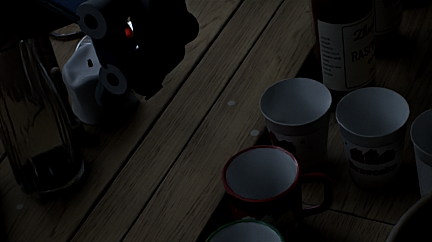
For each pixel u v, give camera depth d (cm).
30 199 98.8
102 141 104.1
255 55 111.8
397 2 111.1
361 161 95.6
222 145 100.7
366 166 95.9
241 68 110.3
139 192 97.1
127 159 101.7
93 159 102.1
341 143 105.2
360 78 105.0
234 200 89.9
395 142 93.5
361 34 100.8
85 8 57.4
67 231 94.4
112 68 59.2
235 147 100.1
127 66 59.4
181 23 63.6
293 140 96.8
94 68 103.6
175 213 94.1
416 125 92.8
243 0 121.8
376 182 97.8
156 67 61.4
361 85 105.7
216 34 116.5
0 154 105.1
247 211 89.6
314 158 99.6
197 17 119.8
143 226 93.3
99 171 100.5
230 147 100.2
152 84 63.1
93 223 94.7
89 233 93.7
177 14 63.5
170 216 93.8
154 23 60.4
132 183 98.3
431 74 111.9
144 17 60.2
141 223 93.7
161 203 95.4
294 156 91.7
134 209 95.3
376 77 113.0
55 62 104.4
